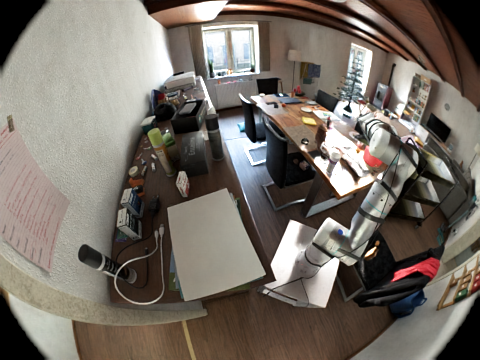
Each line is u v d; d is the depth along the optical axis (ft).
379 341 1.733
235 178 1.905
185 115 2.921
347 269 4.150
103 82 1.536
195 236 1.381
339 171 3.848
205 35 8.467
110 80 1.729
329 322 3.074
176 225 1.464
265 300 3.906
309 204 5.194
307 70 11.320
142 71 3.201
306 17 7.365
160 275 1.162
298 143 4.760
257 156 8.308
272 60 10.439
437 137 7.658
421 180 4.115
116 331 2.703
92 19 0.736
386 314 2.543
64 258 0.646
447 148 6.493
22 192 0.348
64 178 0.876
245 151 8.654
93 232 1.151
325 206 5.925
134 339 2.684
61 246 0.661
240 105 12.828
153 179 1.989
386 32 3.923
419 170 2.941
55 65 0.509
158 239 1.408
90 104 1.298
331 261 2.599
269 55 9.970
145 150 2.503
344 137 4.954
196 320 3.504
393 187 1.130
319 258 1.947
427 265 1.232
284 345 2.823
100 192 1.442
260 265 1.176
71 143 0.998
